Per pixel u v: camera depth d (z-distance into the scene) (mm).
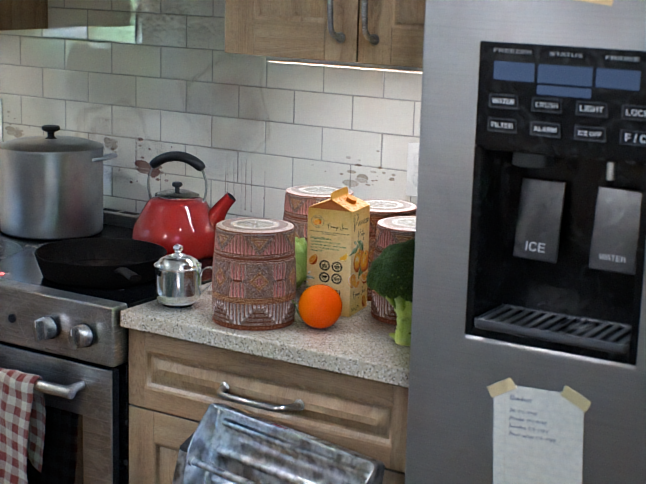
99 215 3099
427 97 1960
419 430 2061
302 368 2307
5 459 2587
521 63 1871
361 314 2495
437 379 2029
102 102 3252
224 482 2348
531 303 2045
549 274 2021
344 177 2923
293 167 2990
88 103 3277
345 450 2157
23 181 2995
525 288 2046
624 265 1922
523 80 1874
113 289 2606
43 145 3005
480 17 1895
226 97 3055
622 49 1794
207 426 2365
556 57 1843
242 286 2351
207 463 2322
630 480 1890
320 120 2932
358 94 2871
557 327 1938
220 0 3020
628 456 1885
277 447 2278
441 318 2008
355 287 2486
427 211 1991
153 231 2857
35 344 2588
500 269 2044
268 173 3028
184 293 2481
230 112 3056
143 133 3201
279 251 2356
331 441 2299
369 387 2240
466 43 1913
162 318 2429
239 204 3085
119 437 2565
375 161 2876
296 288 2626
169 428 2489
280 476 2261
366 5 2411
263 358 2347
